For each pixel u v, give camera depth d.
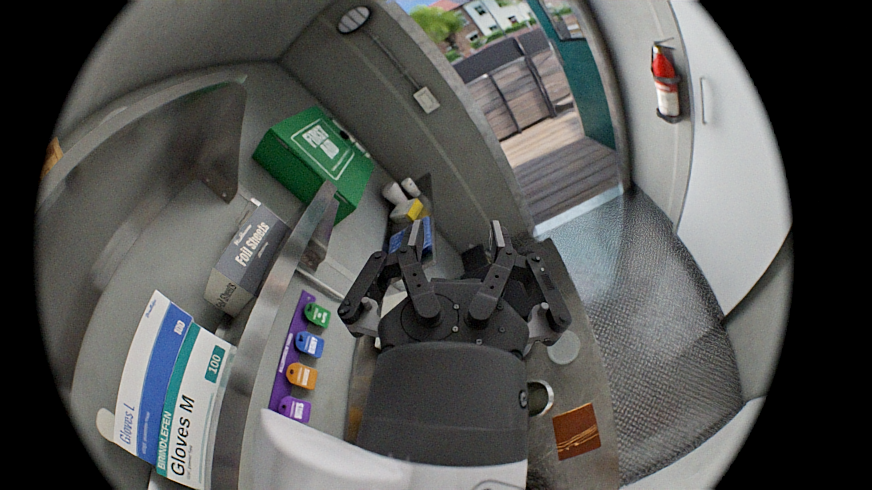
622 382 0.634
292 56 0.705
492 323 0.106
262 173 0.520
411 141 1.108
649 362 0.572
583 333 0.326
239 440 0.115
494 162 1.168
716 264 0.321
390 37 0.688
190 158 0.286
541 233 1.519
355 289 0.134
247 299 0.249
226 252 0.227
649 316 0.690
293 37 0.611
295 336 0.440
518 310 0.437
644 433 0.372
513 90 2.086
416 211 0.934
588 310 0.994
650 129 0.585
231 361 0.162
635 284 0.839
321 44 0.684
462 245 1.674
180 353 0.137
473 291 0.124
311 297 0.525
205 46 0.254
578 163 1.601
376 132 1.071
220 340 0.192
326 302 0.564
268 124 0.584
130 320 0.137
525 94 2.093
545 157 1.949
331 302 0.579
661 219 0.823
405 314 0.118
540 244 0.510
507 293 0.479
